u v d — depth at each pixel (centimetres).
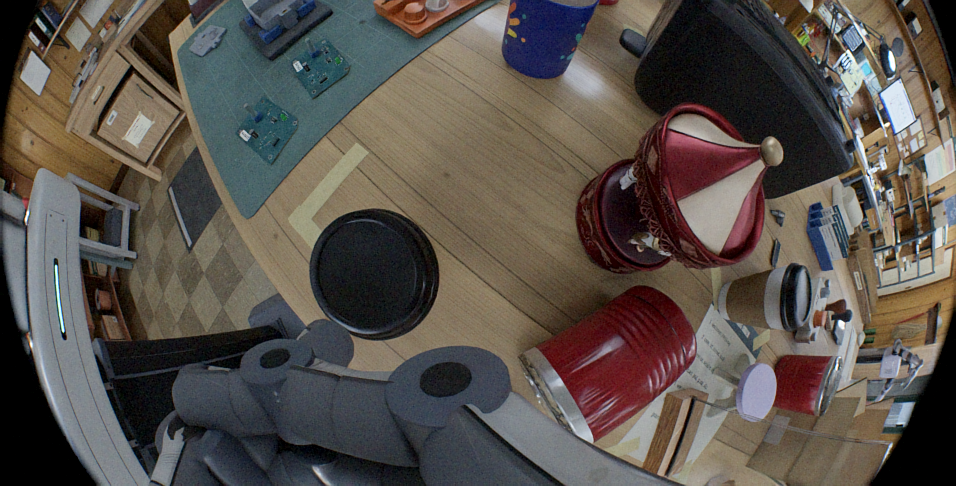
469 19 30.7
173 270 89.6
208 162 22.7
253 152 23.3
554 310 21.7
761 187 12.7
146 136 81.5
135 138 73.5
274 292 97.1
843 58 60.2
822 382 9.9
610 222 20.1
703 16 14.9
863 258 21.5
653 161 13.0
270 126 24.1
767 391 14.0
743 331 21.5
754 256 24.6
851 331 20.6
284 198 22.5
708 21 14.9
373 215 12.0
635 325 14.8
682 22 17.3
